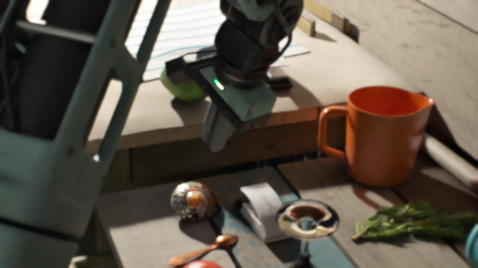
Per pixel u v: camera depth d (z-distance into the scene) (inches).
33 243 17.71
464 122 50.96
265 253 42.00
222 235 43.55
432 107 54.24
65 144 18.41
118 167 49.68
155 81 53.97
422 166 50.74
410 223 44.01
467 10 48.97
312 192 47.65
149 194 47.15
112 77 20.82
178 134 49.06
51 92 19.27
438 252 42.40
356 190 47.98
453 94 51.67
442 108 53.11
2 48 19.62
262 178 49.01
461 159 49.23
